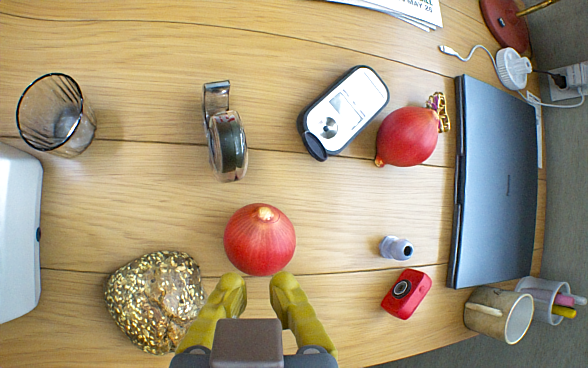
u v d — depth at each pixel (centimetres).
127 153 34.7
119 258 34.2
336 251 43.5
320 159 36.7
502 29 55.5
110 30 33.4
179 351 19.0
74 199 32.3
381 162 44.6
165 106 36.2
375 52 46.0
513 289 57.7
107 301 31.5
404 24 48.2
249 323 16.7
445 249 50.2
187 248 37.0
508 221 52.7
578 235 53.8
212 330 21.5
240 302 26.3
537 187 56.6
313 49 42.6
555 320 51.5
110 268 33.7
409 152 40.4
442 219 49.9
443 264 50.1
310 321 22.5
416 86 48.5
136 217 35.0
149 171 35.6
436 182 49.5
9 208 22.6
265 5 40.3
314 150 37.2
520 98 59.0
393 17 47.5
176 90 36.6
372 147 45.5
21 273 24.4
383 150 42.4
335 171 43.5
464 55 52.9
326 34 43.3
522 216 54.4
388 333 46.4
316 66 42.7
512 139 53.4
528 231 55.3
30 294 26.0
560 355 53.5
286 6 41.3
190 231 37.1
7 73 28.7
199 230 37.5
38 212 29.5
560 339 54.1
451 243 50.0
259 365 14.0
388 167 46.4
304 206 42.0
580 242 53.2
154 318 31.3
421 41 49.3
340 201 43.7
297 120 40.7
